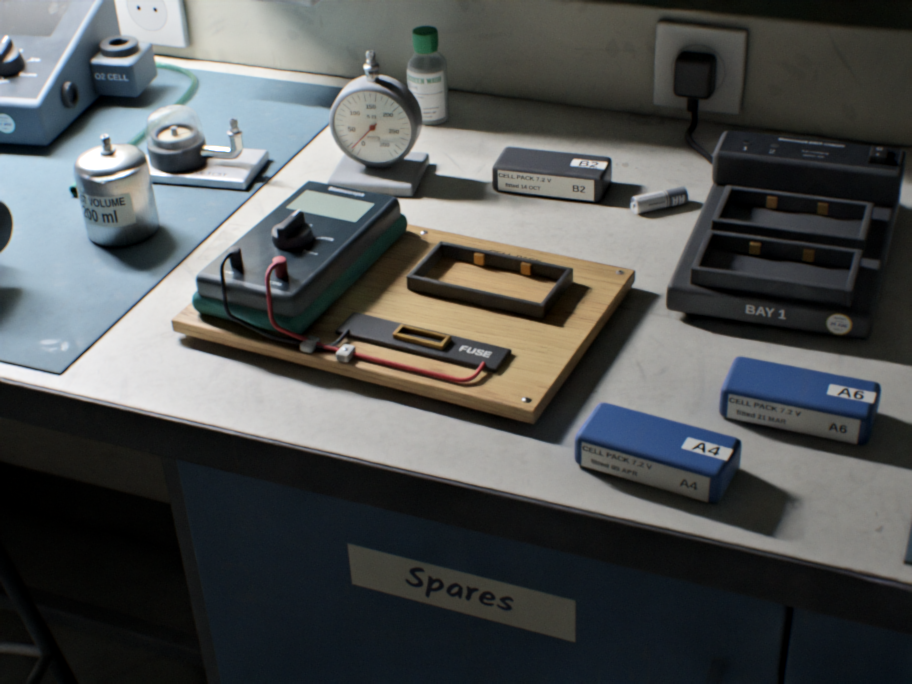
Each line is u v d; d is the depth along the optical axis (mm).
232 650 1122
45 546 2215
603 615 936
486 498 902
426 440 946
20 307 1111
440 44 1396
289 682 1116
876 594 820
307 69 1474
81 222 1224
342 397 992
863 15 1245
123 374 1029
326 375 1015
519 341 1010
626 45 1319
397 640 1034
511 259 1085
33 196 1270
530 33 1351
